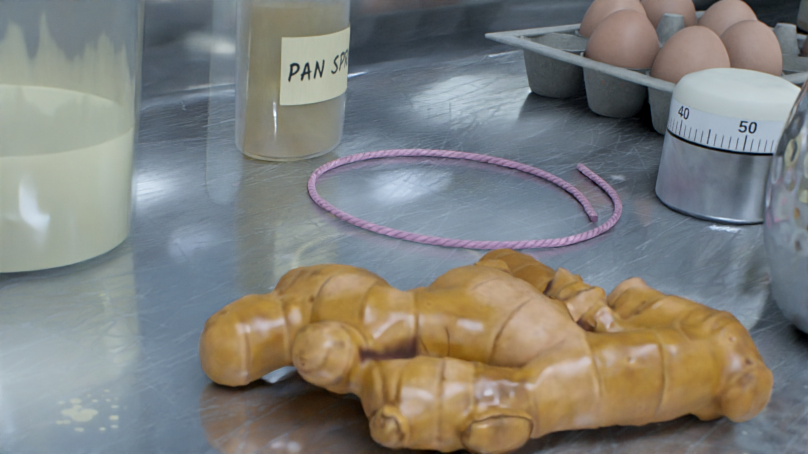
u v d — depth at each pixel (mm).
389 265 493
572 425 366
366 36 778
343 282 382
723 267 518
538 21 889
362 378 361
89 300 442
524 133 682
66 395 379
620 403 363
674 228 558
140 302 444
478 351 375
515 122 702
